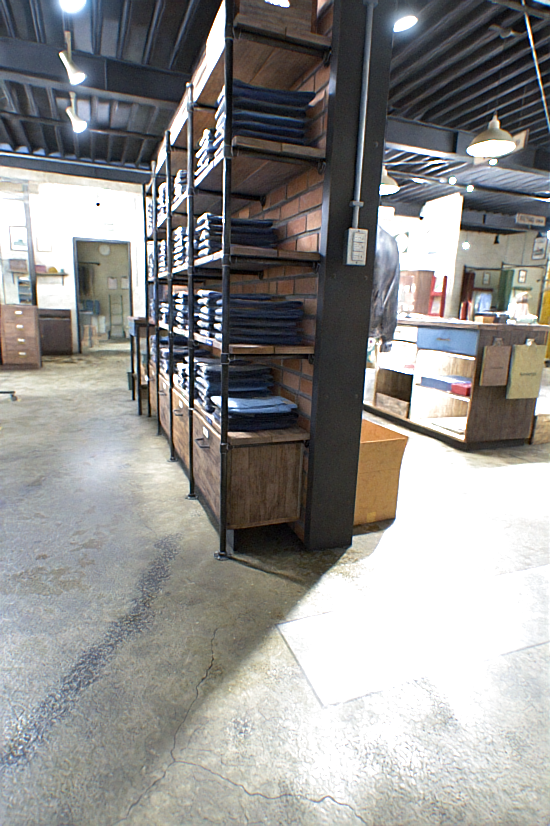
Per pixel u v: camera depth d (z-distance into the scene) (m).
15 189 7.197
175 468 2.867
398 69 3.929
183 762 1.032
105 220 8.519
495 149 3.533
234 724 1.130
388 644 1.419
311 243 1.792
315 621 1.511
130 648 1.365
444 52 3.694
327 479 1.894
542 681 1.296
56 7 3.297
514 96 4.280
